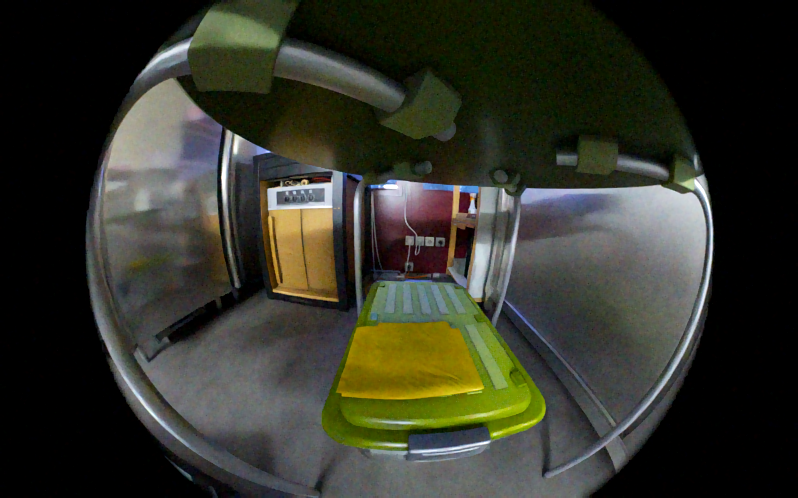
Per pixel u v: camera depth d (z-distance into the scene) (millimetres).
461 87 95
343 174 737
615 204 212
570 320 337
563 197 391
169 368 203
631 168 73
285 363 499
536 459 152
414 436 146
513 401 171
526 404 161
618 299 196
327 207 839
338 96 110
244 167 730
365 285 1271
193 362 311
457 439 136
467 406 180
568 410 254
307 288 969
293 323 745
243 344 522
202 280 518
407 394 195
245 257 824
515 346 623
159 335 244
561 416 247
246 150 711
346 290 875
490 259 887
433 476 185
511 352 292
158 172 229
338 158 295
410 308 451
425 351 287
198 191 465
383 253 1554
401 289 575
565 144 132
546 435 211
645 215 131
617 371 137
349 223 1003
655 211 103
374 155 285
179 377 210
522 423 140
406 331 347
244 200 780
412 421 164
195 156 399
